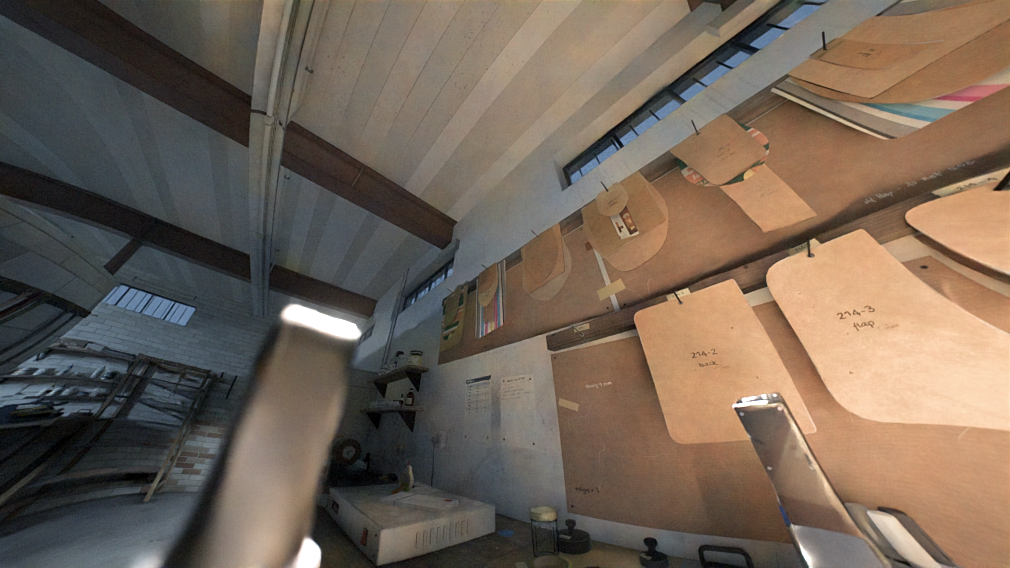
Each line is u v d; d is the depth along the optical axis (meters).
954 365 0.270
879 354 0.322
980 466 0.259
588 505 0.622
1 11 0.800
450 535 0.543
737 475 0.434
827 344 0.380
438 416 1.339
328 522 0.616
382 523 0.492
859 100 0.438
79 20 0.888
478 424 1.077
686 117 0.872
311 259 2.837
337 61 1.247
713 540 0.415
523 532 0.630
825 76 0.497
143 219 2.092
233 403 3.268
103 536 1.503
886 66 0.407
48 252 1.267
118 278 2.757
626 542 0.523
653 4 1.044
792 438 0.260
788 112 0.595
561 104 1.482
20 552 1.442
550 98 1.454
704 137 0.719
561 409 0.809
